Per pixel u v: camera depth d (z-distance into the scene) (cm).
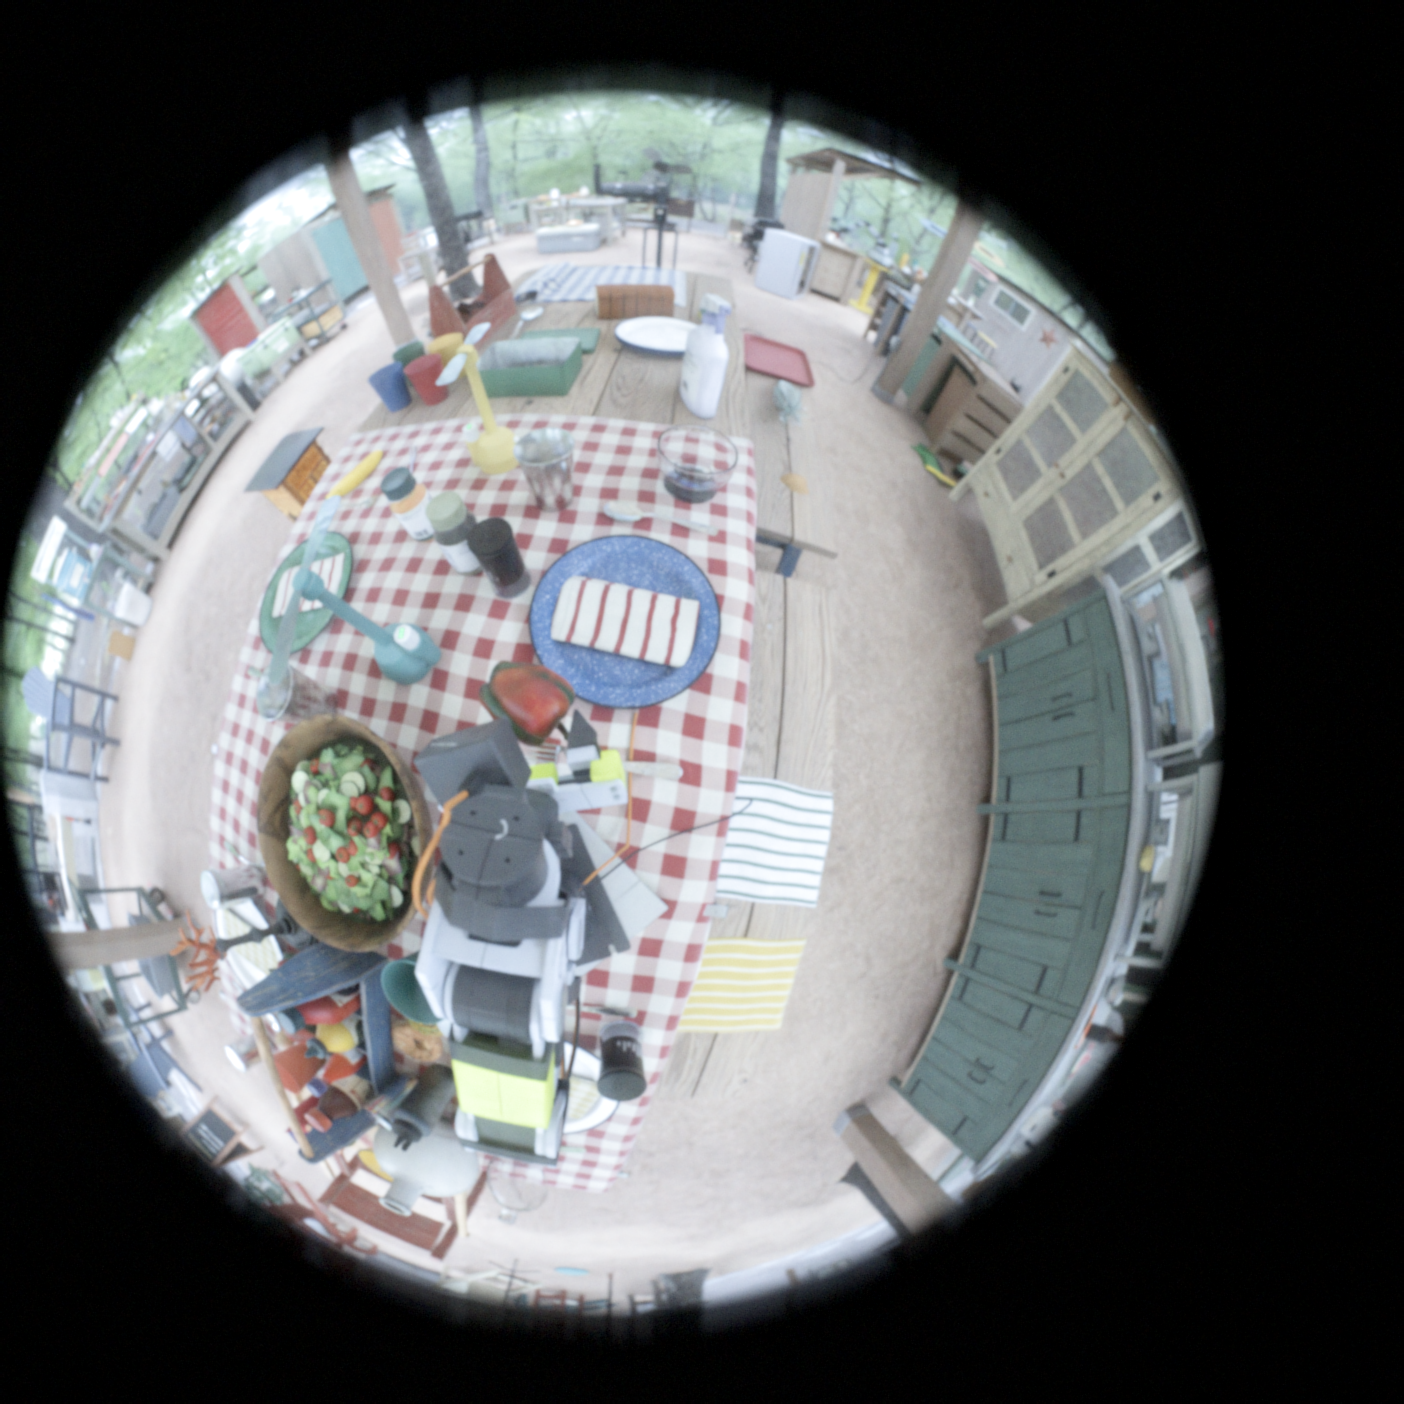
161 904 102.6
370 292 286.8
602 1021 41.3
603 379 66.4
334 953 37.6
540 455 51.4
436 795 24.6
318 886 36.8
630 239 284.7
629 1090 28.6
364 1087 30.5
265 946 40.8
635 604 52.3
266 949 40.7
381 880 37.3
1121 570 42.7
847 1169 65.2
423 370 55.0
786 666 82.2
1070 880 50.2
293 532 59.5
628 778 48.7
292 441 101.6
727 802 47.6
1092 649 55.9
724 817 47.1
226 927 40.9
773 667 82.1
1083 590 68.8
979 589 137.3
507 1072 16.5
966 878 108.2
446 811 19.7
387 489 43.6
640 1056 33.9
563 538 56.2
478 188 209.6
